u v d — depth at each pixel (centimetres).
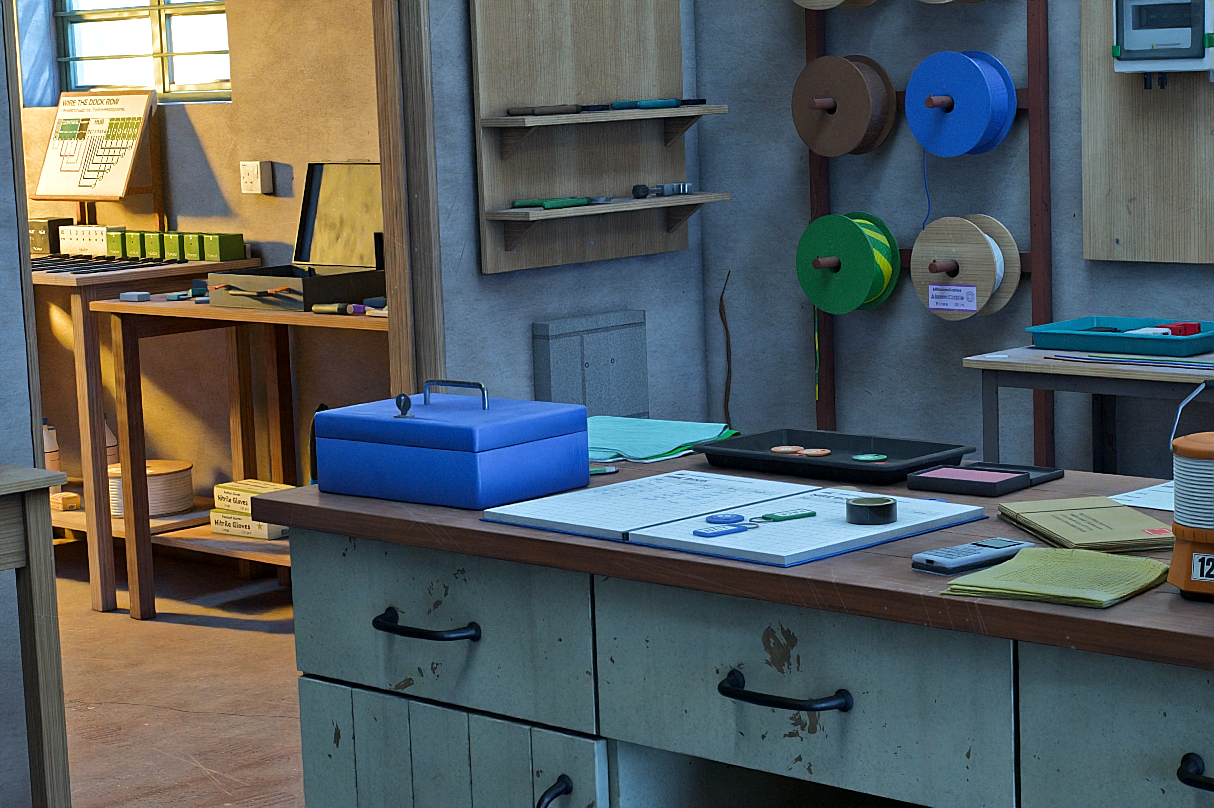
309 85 669.5
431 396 291.2
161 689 580.8
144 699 572.2
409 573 269.0
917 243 521.3
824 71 531.8
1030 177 512.5
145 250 708.9
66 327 760.9
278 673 591.9
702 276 581.8
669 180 565.2
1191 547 211.5
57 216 756.7
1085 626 207.5
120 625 649.8
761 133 564.5
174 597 681.7
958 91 508.9
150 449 738.8
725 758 240.7
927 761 223.9
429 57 517.3
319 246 635.5
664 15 560.5
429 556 266.5
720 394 582.7
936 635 221.4
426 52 516.6
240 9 685.1
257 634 633.5
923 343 540.6
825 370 555.7
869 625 226.5
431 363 525.8
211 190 703.9
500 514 259.9
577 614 252.2
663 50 561.1
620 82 551.9
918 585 222.3
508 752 261.8
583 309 554.5
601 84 547.7
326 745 282.5
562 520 254.2
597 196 549.1
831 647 229.9
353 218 628.0
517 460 271.1
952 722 221.4
